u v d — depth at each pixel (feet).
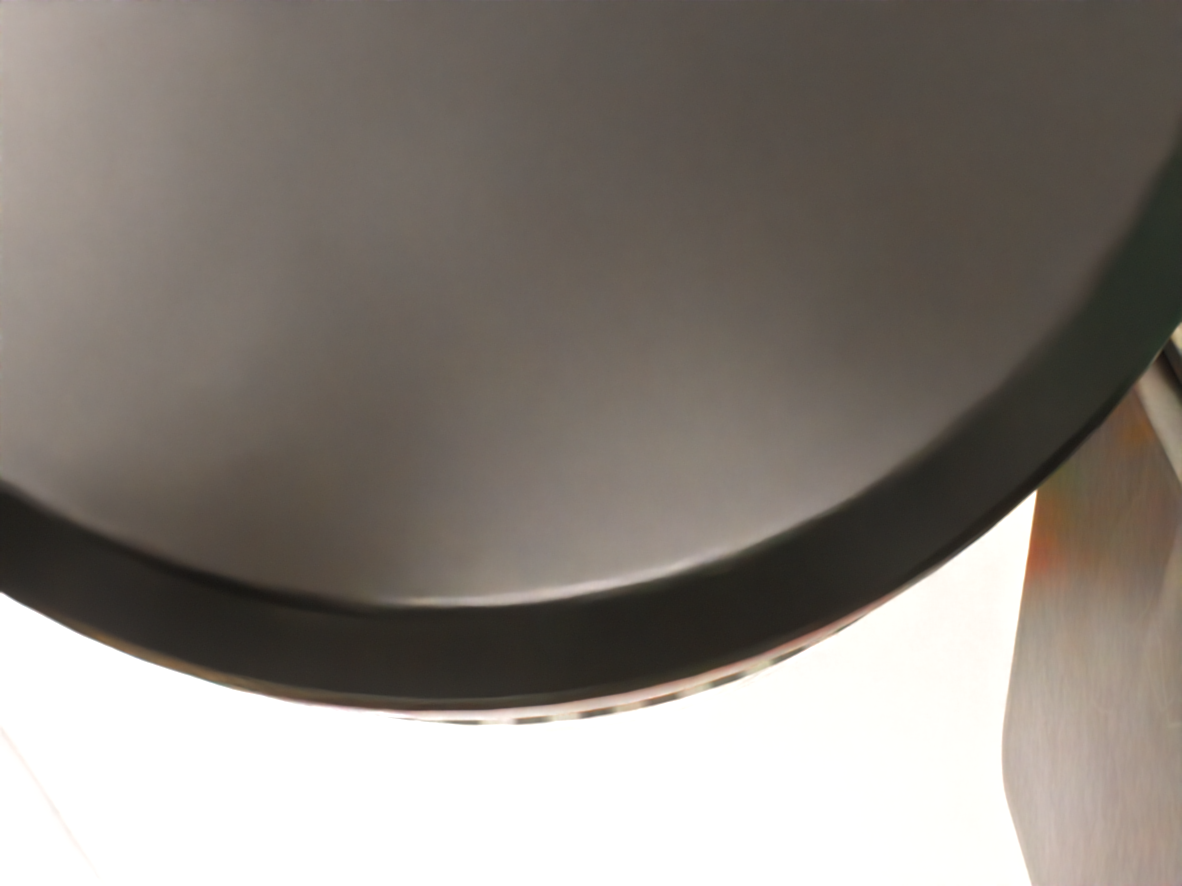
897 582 0.308
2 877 0.823
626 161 0.307
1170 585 0.342
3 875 0.823
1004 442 0.306
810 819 0.743
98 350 0.305
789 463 0.302
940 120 0.307
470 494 0.302
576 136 0.307
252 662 0.306
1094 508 0.384
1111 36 0.308
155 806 0.708
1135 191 0.305
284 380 0.304
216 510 0.303
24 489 0.304
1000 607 0.773
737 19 0.309
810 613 0.306
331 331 0.305
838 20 0.309
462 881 0.718
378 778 0.722
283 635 0.305
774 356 0.304
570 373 0.304
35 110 0.309
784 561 0.303
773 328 0.304
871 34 0.308
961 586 0.773
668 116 0.307
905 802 0.750
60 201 0.308
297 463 0.303
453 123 0.308
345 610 0.302
